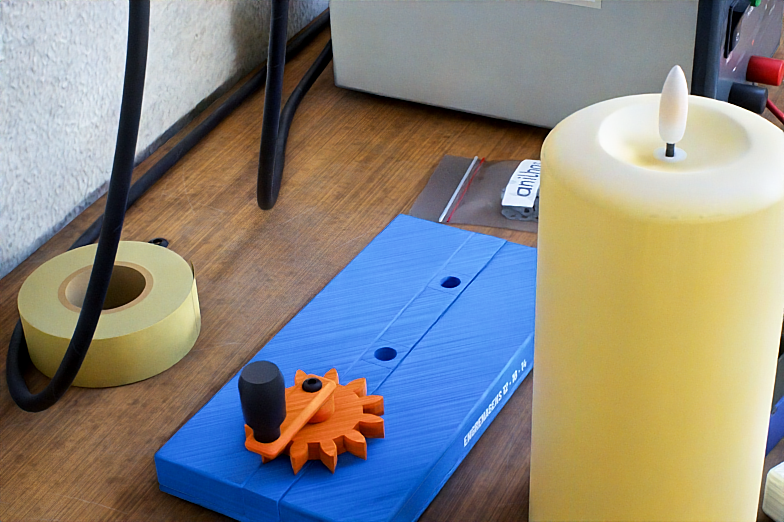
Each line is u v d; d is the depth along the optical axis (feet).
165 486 1.622
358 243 2.067
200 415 1.653
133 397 1.790
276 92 1.812
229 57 2.514
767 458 1.647
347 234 2.089
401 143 2.313
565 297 1.307
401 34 2.320
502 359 1.718
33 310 1.822
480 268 1.883
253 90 2.476
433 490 1.589
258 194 1.989
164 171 2.248
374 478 1.551
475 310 1.804
